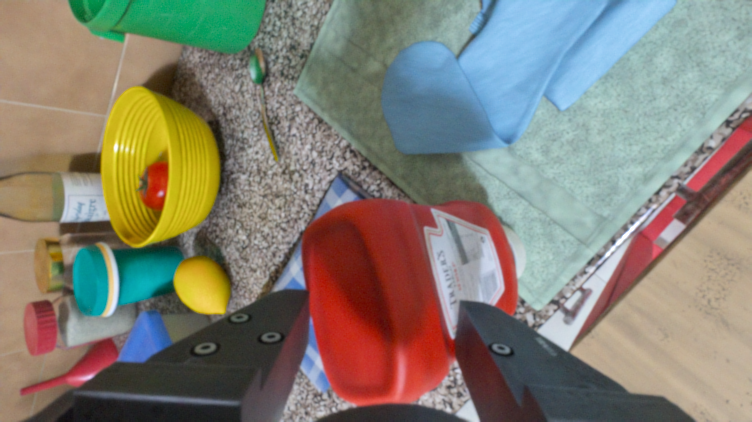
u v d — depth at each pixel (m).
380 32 0.337
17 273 0.601
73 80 0.488
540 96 0.252
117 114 0.488
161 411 0.079
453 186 0.299
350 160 0.366
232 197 0.481
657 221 0.830
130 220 0.502
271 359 0.106
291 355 0.127
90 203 0.504
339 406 0.381
